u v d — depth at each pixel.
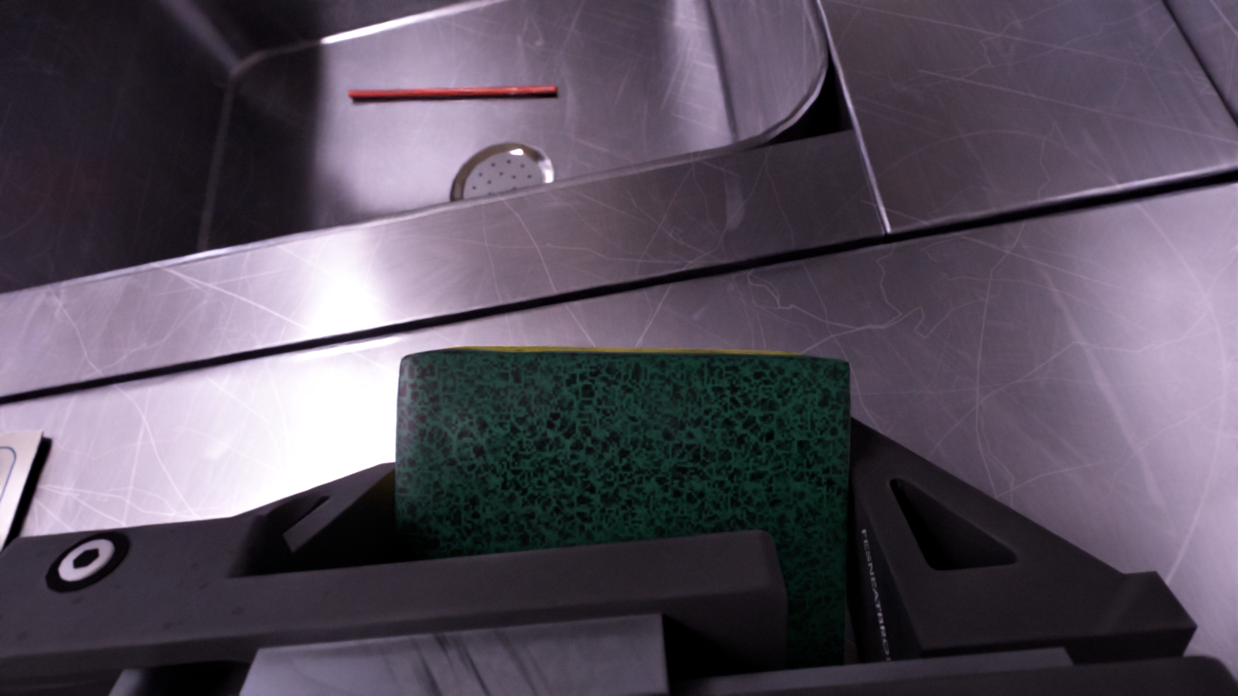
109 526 0.229
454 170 0.633
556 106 0.641
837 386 0.114
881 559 0.104
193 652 0.074
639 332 0.221
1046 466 0.184
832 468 0.114
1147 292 0.197
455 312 0.237
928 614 0.093
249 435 0.232
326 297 0.249
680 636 0.074
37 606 0.078
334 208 0.641
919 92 0.237
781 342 0.211
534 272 0.237
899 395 0.198
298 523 0.102
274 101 0.713
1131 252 0.202
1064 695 0.059
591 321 0.226
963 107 0.231
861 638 0.120
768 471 0.114
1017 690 0.060
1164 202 0.206
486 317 0.234
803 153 0.236
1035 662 0.070
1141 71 0.224
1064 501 0.180
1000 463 0.186
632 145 0.607
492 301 0.235
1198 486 0.175
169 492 0.229
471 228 0.249
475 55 0.686
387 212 0.628
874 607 0.110
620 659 0.069
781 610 0.072
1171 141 0.213
